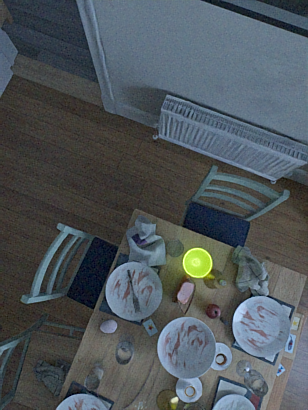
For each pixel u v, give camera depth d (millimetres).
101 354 1449
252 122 1826
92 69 2494
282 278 1503
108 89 2078
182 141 2176
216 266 1512
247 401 1397
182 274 1505
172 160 2379
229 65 1430
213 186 1589
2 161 2376
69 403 1399
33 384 1707
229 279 1502
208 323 1471
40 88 2468
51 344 1739
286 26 1092
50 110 2440
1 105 2446
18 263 2259
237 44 1288
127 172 2364
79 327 2023
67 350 1734
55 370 1655
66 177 2357
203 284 1498
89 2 1351
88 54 2514
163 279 1502
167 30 1367
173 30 1353
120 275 1490
